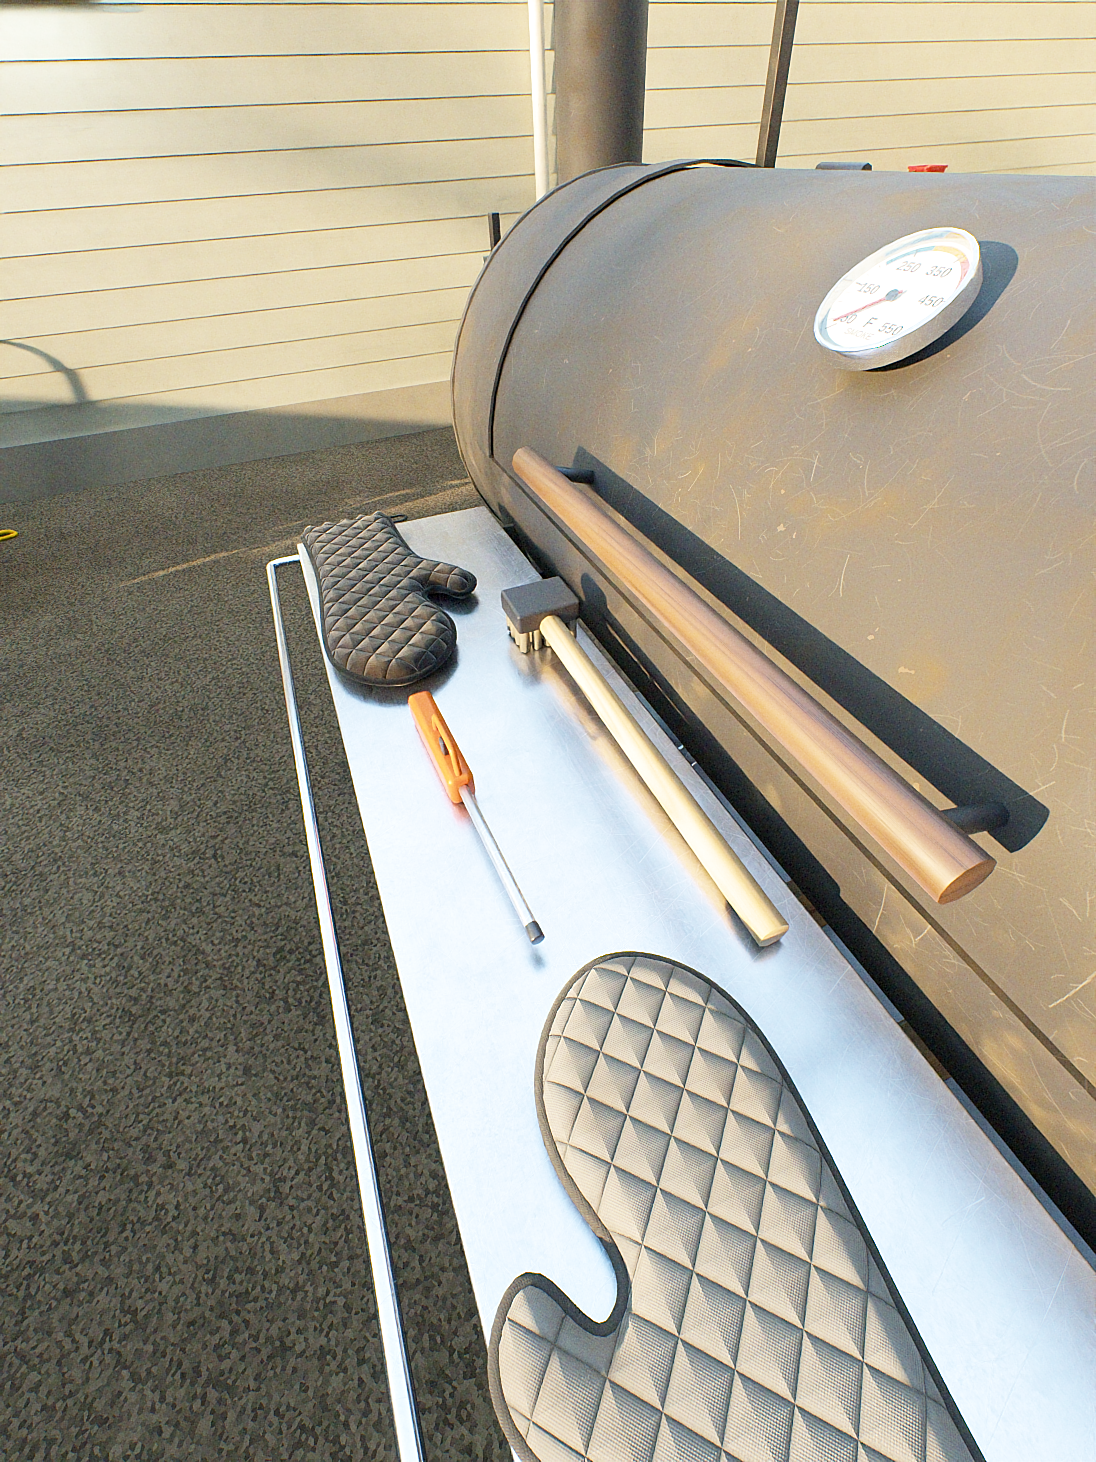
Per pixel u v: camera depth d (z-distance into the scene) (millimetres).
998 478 336
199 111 2694
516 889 440
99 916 1457
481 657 678
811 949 424
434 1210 1031
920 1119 350
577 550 718
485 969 423
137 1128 1136
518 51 2947
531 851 492
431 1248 995
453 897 465
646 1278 286
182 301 3045
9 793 1754
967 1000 360
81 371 3067
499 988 414
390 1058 1205
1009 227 411
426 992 414
